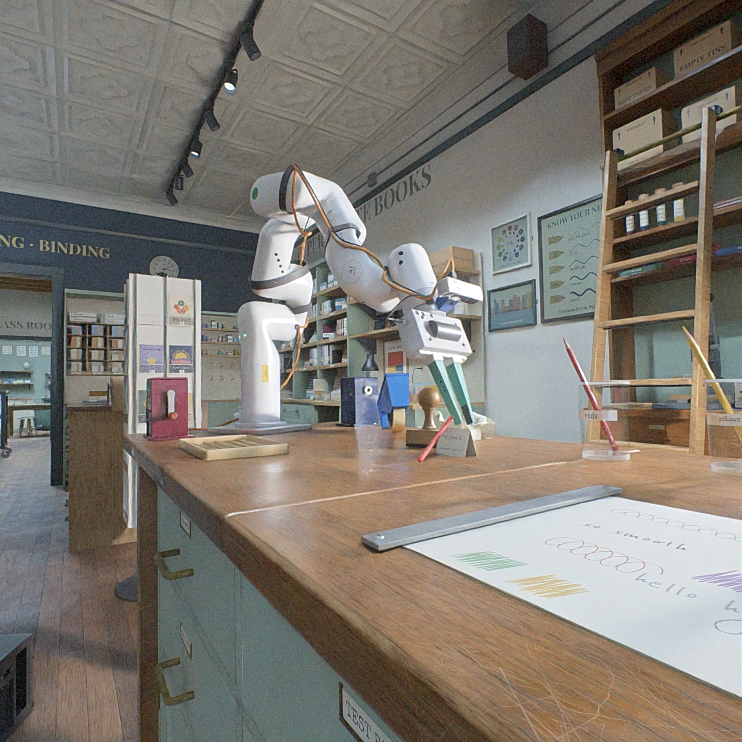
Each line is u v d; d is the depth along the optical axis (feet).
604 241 6.852
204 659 1.776
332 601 0.752
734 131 6.158
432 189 12.567
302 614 0.830
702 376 5.534
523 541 1.002
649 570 0.832
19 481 17.820
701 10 6.450
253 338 3.784
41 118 12.900
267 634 1.209
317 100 12.316
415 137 13.205
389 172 14.279
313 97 12.206
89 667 5.637
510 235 10.283
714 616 0.662
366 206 15.384
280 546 1.008
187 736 2.031
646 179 7.688
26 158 15.023
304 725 1.016
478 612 0.697
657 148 7.077
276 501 1.418
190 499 1.611
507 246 10.352
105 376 17.836
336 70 11.185
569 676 0.538
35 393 42.827
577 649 0.593
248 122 13.286
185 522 2.072
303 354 18.483
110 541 10.169
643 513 1.202
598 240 8.557
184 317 7.994
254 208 3.396
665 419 6.264
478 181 11.143
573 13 8.988
